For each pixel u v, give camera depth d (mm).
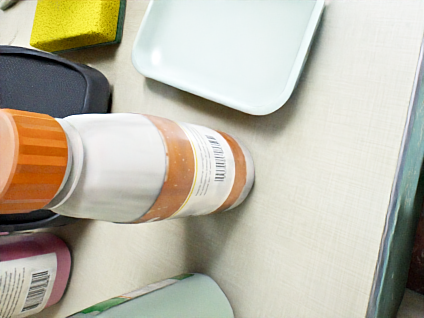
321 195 214
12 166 113
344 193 208
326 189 214
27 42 418
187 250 251
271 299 215
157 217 170
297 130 231
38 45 355
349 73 223
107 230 291
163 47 301
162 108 292
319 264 206
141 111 303
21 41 425
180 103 284
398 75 209
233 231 237
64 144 130
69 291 296
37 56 281
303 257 211
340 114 220
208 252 242
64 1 344
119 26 334
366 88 216
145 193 155
